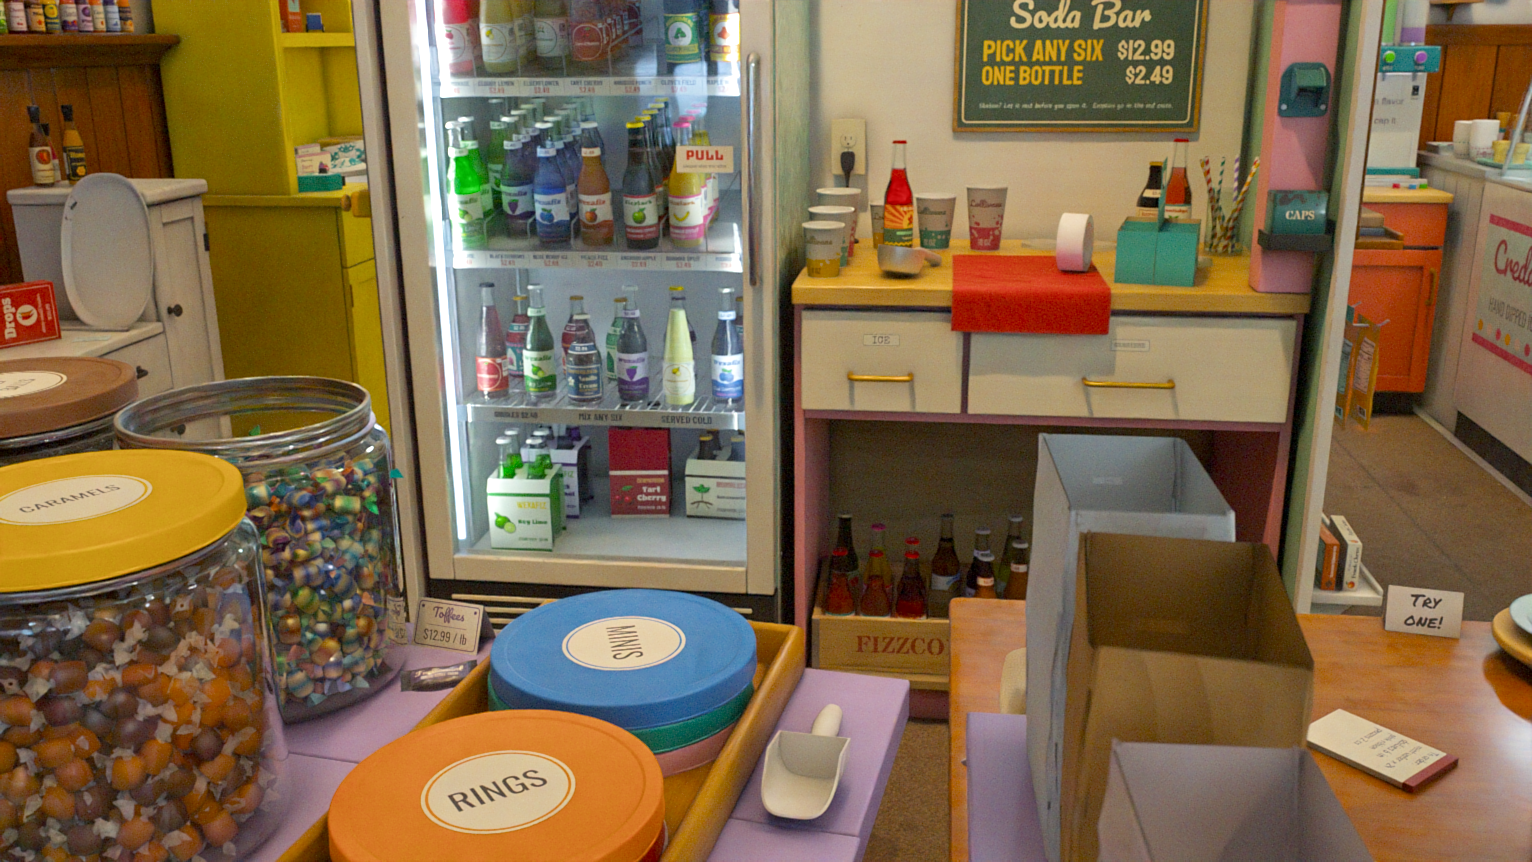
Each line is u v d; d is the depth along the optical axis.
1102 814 0.389
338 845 0.801
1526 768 1.061
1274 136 2.204
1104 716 0.414
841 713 1.073
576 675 1.017
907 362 2.407
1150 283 2.358
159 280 3.103
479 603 2.598
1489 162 4.352
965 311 2.347
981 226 2.720
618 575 2.532
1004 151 2.878
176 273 3.182
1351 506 3.839
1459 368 4.433
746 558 2.489
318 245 3.892
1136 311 2.344
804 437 2.497
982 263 2.591
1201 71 2.764
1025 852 0.584
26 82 3.267
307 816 0.960
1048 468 0.596
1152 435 2.968
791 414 2.693
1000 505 3.065
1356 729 1.112
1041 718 0.596
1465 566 3.400
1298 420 2.376
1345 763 1.072
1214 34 2.751
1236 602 0.502
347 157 4.620
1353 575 2.367
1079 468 0.631
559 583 2.554
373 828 0.820
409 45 2.295
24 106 3.262
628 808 0.840
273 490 1.115
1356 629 1.312
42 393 1.145
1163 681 0.407
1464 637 1.292
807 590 2.645
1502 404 4.085
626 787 0.863
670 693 0.985
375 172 2.352
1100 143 2.845
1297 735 0.402
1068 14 2.768
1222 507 0.541
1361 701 1.171
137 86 3.719
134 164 3.718
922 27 2.827
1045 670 0.573
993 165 2.890
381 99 2.346
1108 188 2.870
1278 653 0.454
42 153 3.066
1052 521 0.572
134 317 3.028
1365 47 2.070
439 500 2.538
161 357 3.121
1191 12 2.734
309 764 1.030
